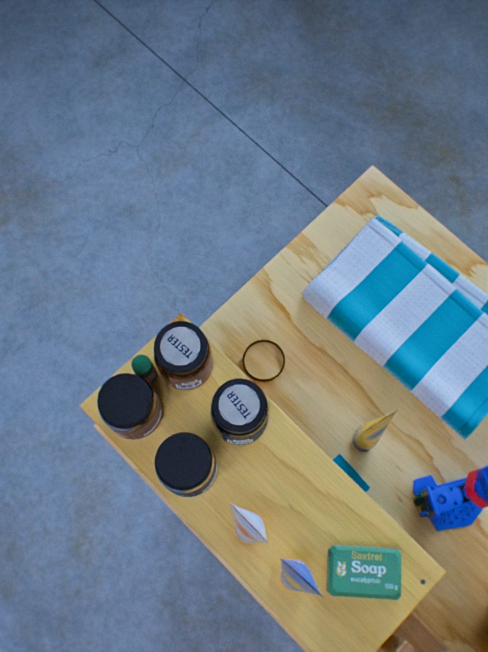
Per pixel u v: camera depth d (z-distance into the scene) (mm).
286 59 2264
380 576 940
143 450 1018
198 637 1796
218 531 987
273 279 1270
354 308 1220
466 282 1252
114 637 1796
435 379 1189
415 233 1295
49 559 1848
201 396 1039
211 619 1808
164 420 1029
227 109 2214
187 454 916
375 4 2321
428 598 1123
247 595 1823
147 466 1011
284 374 1223
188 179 2148
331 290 1225
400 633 1092
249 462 1013
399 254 1260
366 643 948
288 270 1275
